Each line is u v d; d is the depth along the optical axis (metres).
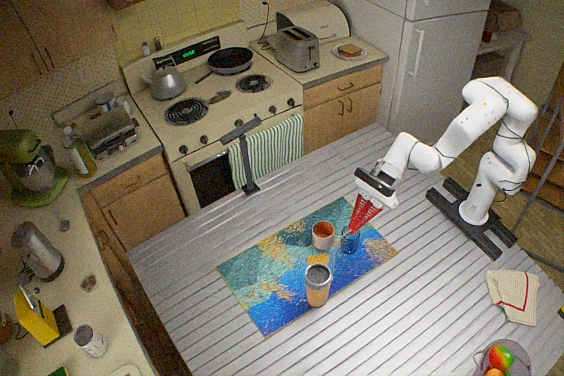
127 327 1.268
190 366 1.280
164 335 2.224
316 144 2.412
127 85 1.917
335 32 2.176
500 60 3.080
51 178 1.516
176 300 1.403
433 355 1.307
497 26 2.704
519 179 1.214
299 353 1.306
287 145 2.123
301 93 1.970
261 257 1.489
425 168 1.077
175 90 1.883
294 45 1.857
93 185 1.640
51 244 1.321
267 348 1.315
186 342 1.323
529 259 1.489
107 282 1.356
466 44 2.220
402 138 1.102
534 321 1.347
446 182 1.640
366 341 1.326
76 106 1.835
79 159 1.521
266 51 2.143
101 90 1.868
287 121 1.997
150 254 1.504
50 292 1.332
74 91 1.775
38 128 1.779
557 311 1.361
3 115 1.579
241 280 1.440
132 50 1.813
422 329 1.345
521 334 1.326
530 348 1.297
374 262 1.477
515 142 1.164
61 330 1.238
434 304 1.393
